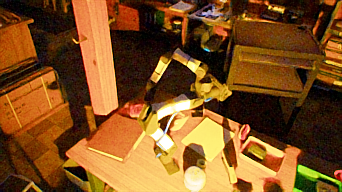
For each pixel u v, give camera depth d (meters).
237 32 2.129
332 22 2.710
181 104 1.165
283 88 2.152
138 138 1.464
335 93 3.066
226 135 1.570
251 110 2.613
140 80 3.277
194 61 1.571
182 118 1.549
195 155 1.442
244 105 2.673
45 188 1.998
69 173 1.793
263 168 1.372
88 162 1.367
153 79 1.762
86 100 2.896
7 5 5.184
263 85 2.173
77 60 3.593
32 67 2.751
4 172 2.094
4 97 2.198
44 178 2.068
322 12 3.096
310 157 1.474
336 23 2.861
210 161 1.411
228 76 2.099
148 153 1.435
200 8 3.414
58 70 3.362
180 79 3.345
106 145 1.422
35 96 2.470
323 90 3.311
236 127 1.643
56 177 2.082
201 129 1.599
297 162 1.440
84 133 2.490
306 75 3.146
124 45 4.044
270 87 2.154
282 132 2.377
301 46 1.971
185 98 1.183
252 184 1.311
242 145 1.522
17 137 2.401
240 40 2.005
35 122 2.530
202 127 1.614
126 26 4.003
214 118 1.701
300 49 1.927
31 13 4.905
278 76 2.302
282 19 2.997
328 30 2.768
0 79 2.493
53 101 2.686
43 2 5.452
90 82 1.550
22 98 2.354
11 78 2.588
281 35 2.122
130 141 1.445
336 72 3.012
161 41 4.178
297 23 2.950
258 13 3.521
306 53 1.874
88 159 1.382
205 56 3.499
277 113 2.596
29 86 2.373
